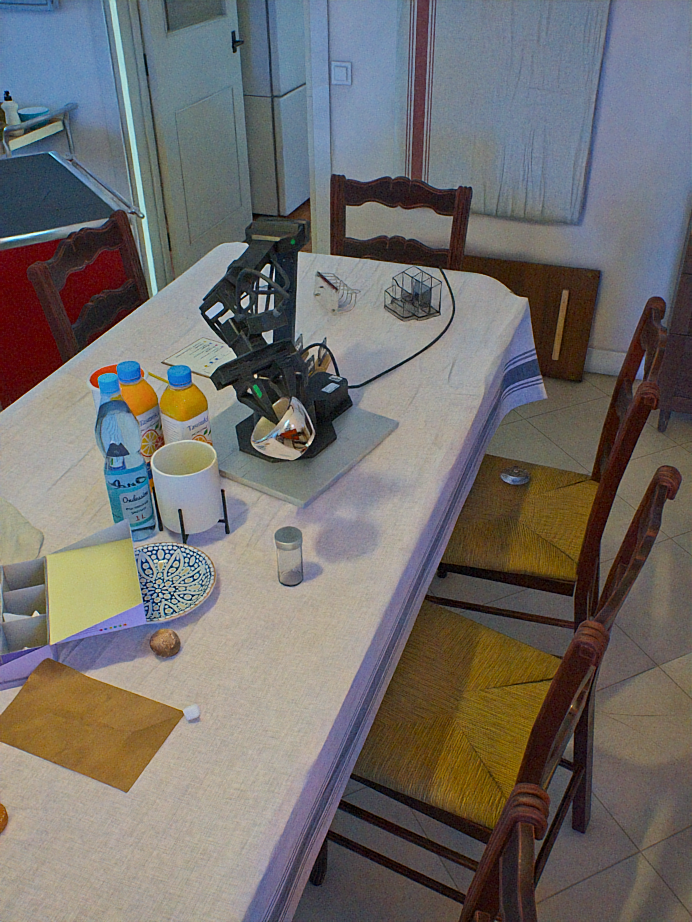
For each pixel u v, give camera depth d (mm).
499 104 3158
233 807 1137
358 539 1587
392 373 2110
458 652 1774
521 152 3223
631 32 2964
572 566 1981
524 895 869
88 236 2420
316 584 1497
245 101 4902
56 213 2836
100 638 1405
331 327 2322
